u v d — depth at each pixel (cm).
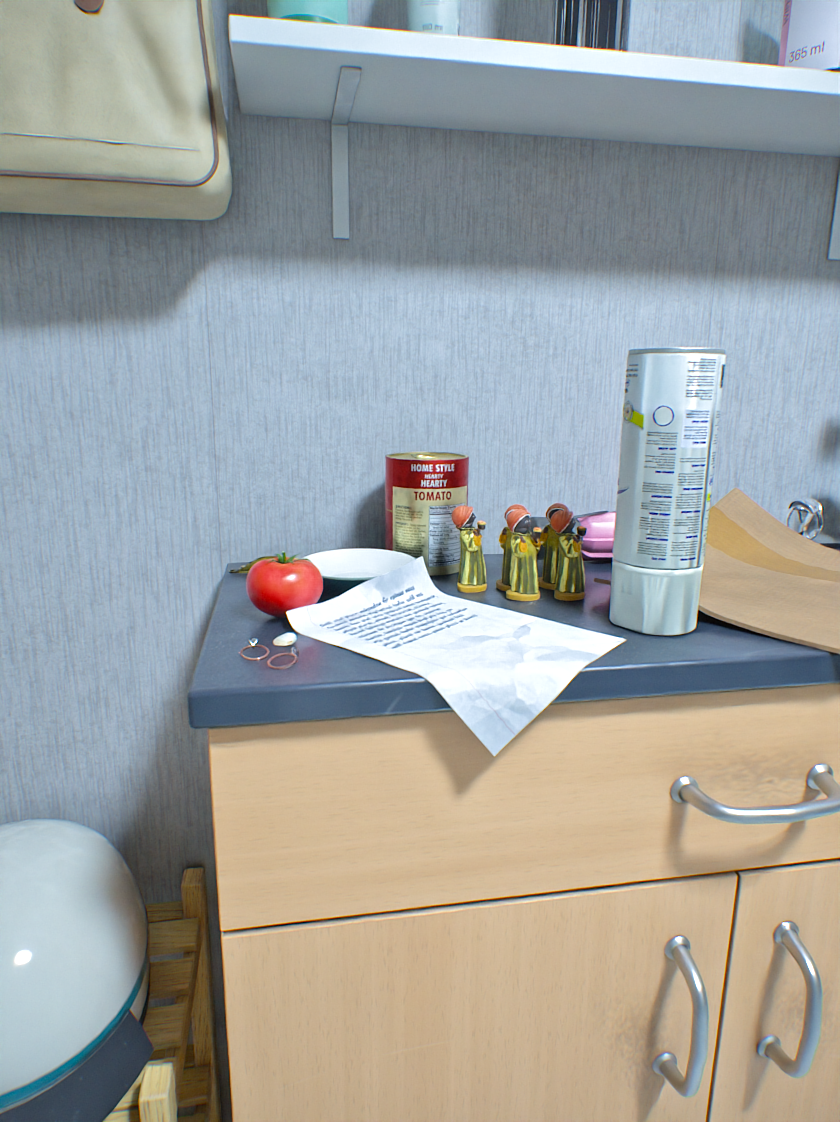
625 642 52.2
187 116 56.6
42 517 71.8
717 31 72.2
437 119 67.3
